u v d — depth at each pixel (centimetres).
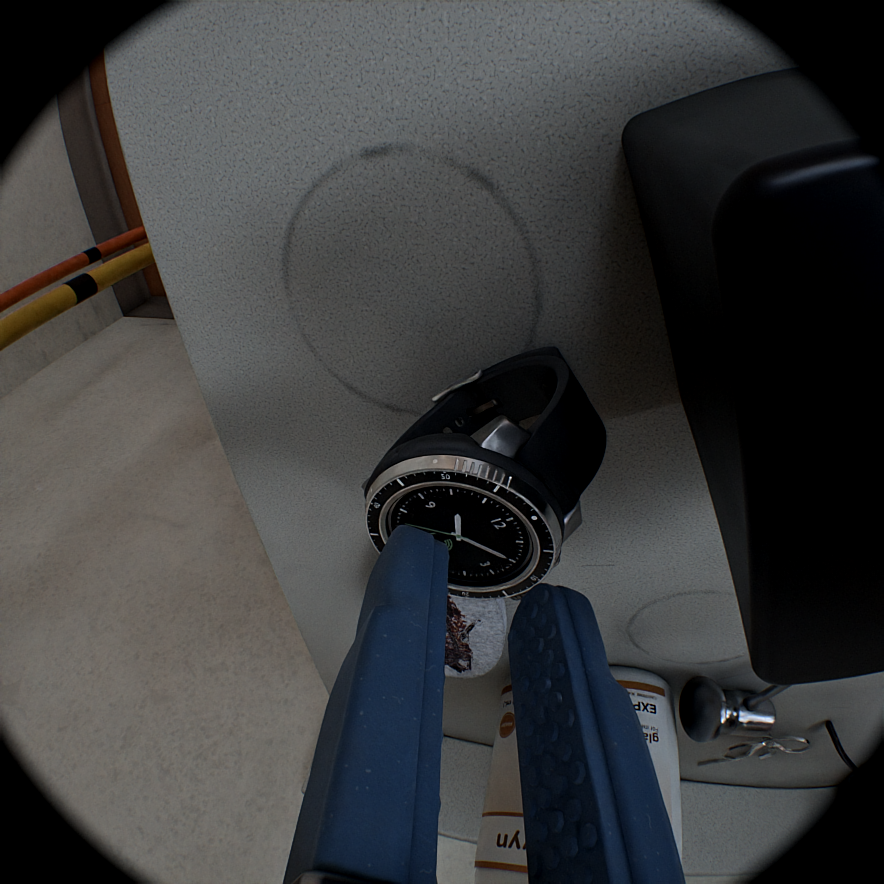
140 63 11.0
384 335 15.2
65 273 73.0
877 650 6.0
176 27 10.3
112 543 57.1
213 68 10.9
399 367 15.8
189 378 89.0
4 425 78.2
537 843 6.0
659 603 20.7
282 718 41.2
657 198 6.7
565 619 8.2
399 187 12.1
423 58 10.0
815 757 28.5
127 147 12.8
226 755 38.4
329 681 36.4
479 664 26.3
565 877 5.1
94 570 53.7
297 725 40.8
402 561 7.6
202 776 36.9
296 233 13.6
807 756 28.5
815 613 5.8
